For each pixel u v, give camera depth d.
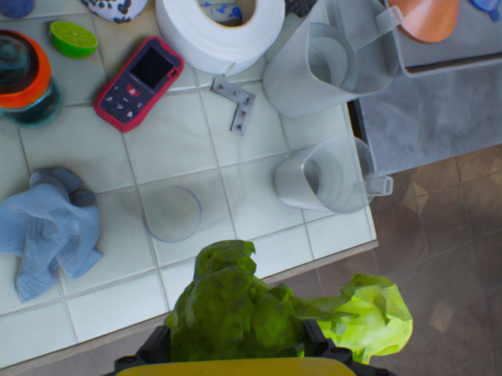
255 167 0.524
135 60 0.442
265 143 0.531
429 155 0.628
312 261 0.554
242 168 0.517
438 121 0.637
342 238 0.573
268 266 0.527
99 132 0.452
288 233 0.540
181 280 0.482
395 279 1.678
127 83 0.438
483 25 0.683
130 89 0.439
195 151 0.494
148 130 0.473
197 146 0.495
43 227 0.411
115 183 0.457
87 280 0.442
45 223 0.413
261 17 0.475
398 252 1.689
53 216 0.402
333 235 0.568
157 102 0.478
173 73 0.459
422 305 1.730
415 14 0.588
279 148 0.539
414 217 1.728
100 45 0.455
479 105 0.675
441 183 1.794
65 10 0.441
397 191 1.698
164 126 0.480
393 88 0.604
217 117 0.506
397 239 1.689
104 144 0.454
